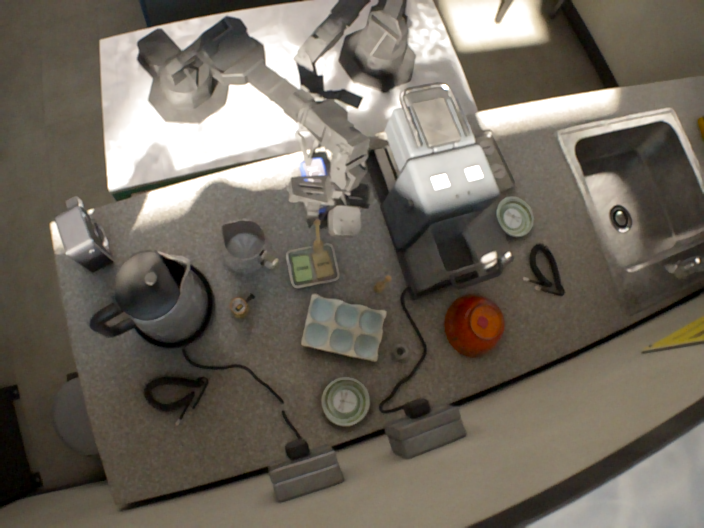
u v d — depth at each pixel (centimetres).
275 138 123.8
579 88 242.1
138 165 117.6
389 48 123.4
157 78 122.9
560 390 81.1
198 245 105.5
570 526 34.2
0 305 179.8
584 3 237.1
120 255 102.7
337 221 81.1
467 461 59.7
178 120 120.8
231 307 98.0
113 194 117.0
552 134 124.1
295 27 132.8
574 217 119.0
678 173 135.1
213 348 100.8
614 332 124.7
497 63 238.0
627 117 129.3
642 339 95.1
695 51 181.4
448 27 239.6
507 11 248.5
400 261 108.5
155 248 104.1
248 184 110.1
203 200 108.0
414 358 105.6
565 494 36.3
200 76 116.5
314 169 109.3
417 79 133.4
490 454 59.0
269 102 126.0
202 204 107.7
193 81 114.1
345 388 101.4
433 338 107.1
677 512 35.4
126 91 122.0
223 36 85.3
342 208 81.8
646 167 146.8
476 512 41.2
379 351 105.0
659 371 63.3
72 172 197.3
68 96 205.3
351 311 105.1
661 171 141.5
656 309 116.2
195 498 88.7
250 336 102.4
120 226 104.2
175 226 105.8
